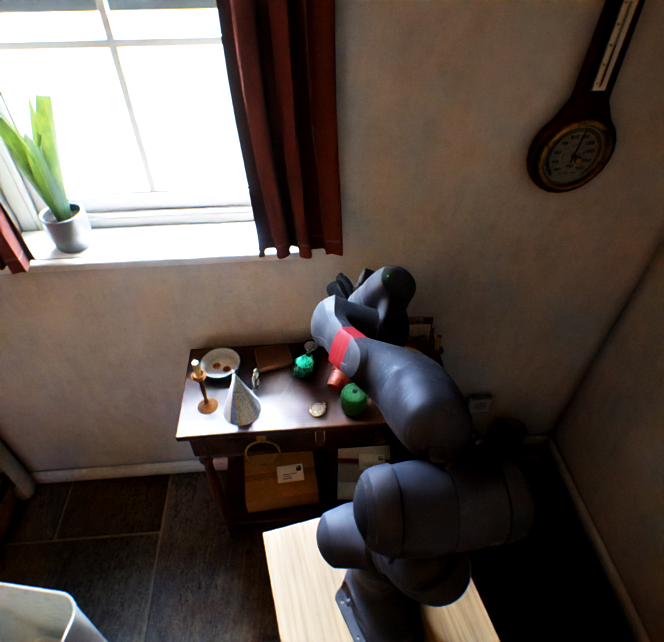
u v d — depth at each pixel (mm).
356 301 976
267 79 980
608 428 1737
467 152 1186
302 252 1242
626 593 1679
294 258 1335
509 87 1086
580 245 1419
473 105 1107
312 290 1456
